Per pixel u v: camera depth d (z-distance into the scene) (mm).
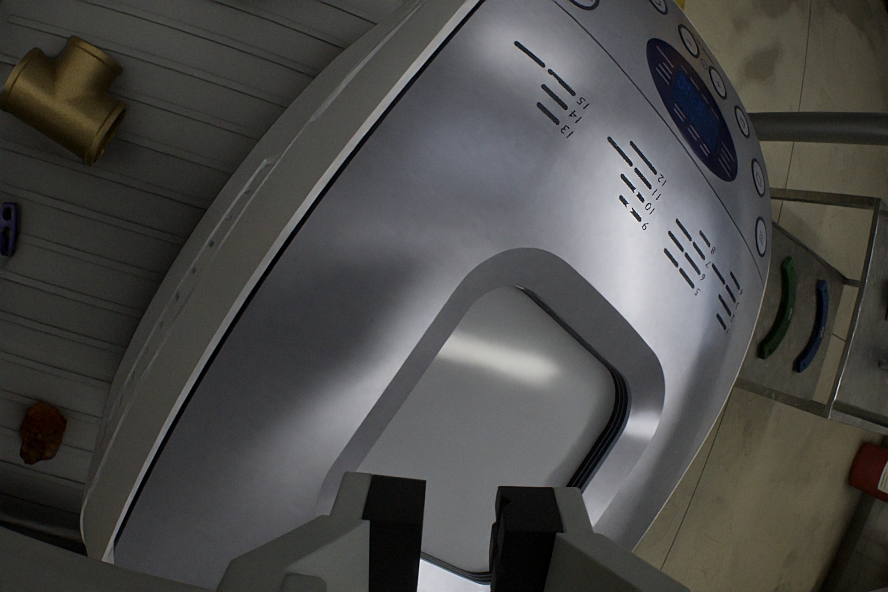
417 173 191
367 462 214
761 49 2114
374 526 92
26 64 307
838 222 2557
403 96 190
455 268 198
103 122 340
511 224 204
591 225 219
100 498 190
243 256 193
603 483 250
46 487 396
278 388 182
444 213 195
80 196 382
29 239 367
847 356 1280
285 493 185
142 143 396
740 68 2064
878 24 2633
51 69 320
